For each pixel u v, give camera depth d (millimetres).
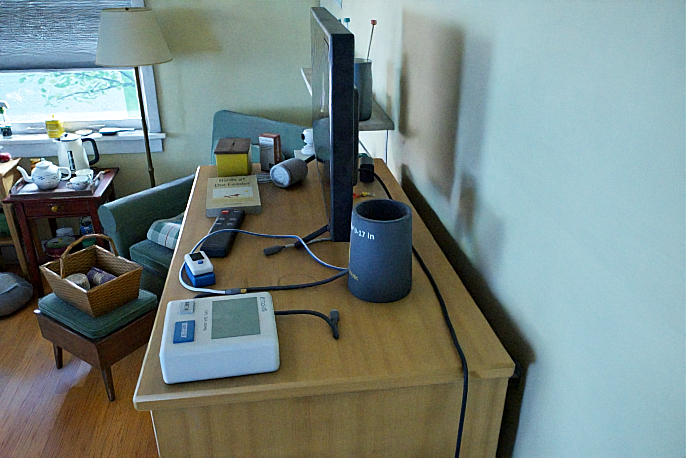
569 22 611
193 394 665
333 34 780
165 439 703
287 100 3294
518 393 800
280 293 863
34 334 2805
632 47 509
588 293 606
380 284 827
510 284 807
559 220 659
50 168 2914
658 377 500
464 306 832
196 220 1107
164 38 3057
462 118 963
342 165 861
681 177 458
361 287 839
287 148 2841
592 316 601
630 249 530
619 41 527
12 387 2452
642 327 519
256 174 1332
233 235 1015
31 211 2901
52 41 3002
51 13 2947
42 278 3306
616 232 550
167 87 3169
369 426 742
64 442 2171
